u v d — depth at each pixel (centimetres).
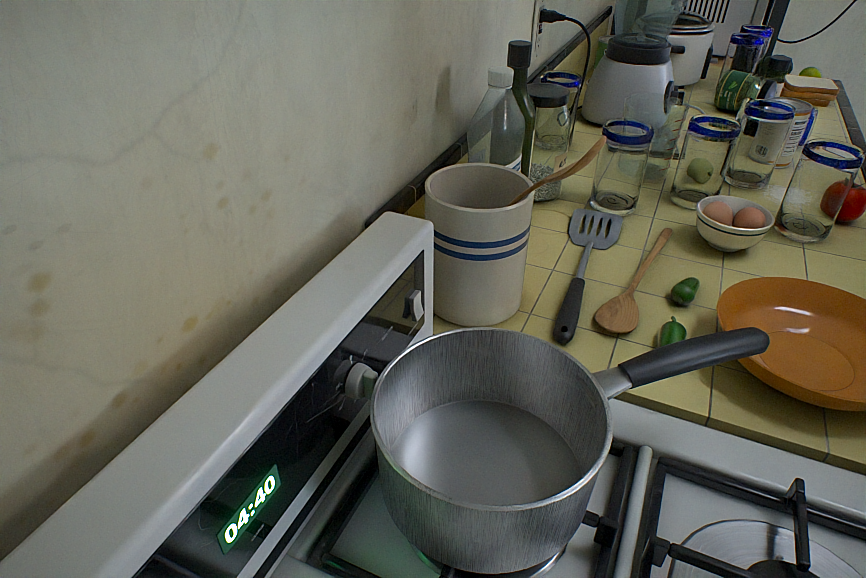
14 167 29.3
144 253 38.1
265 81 44.6
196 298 43.6
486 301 67.7
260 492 39.9
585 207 95.8
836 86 138.9
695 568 47.3
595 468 39.6
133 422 41.0
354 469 53.4
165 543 32.2
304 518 47.7
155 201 37.9
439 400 55.1
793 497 49.0
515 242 64.5
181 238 40.8
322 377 44.2
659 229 90.1
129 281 37.6
